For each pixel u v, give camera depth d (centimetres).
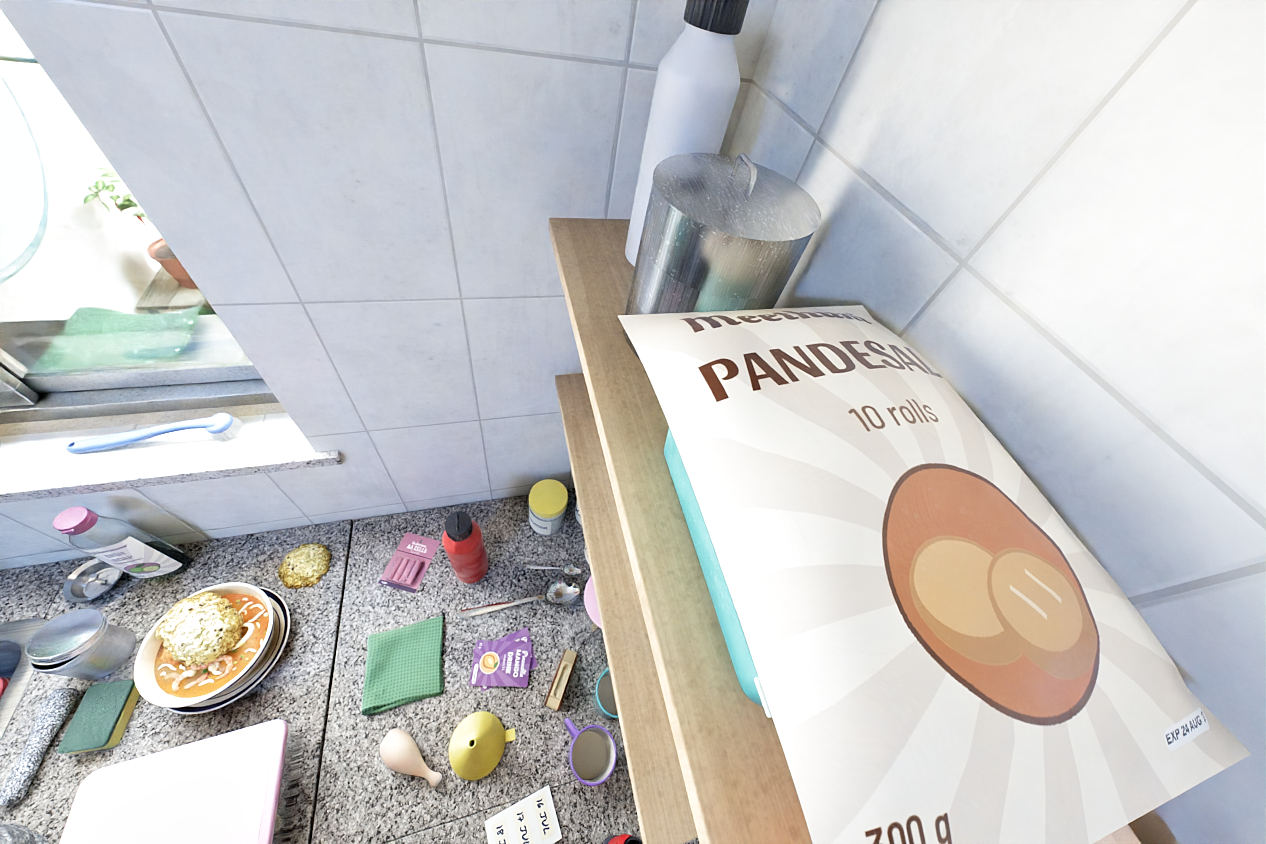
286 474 85.2
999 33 26.4
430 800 76.1
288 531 99.6
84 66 36.8
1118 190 22.1
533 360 76.9
